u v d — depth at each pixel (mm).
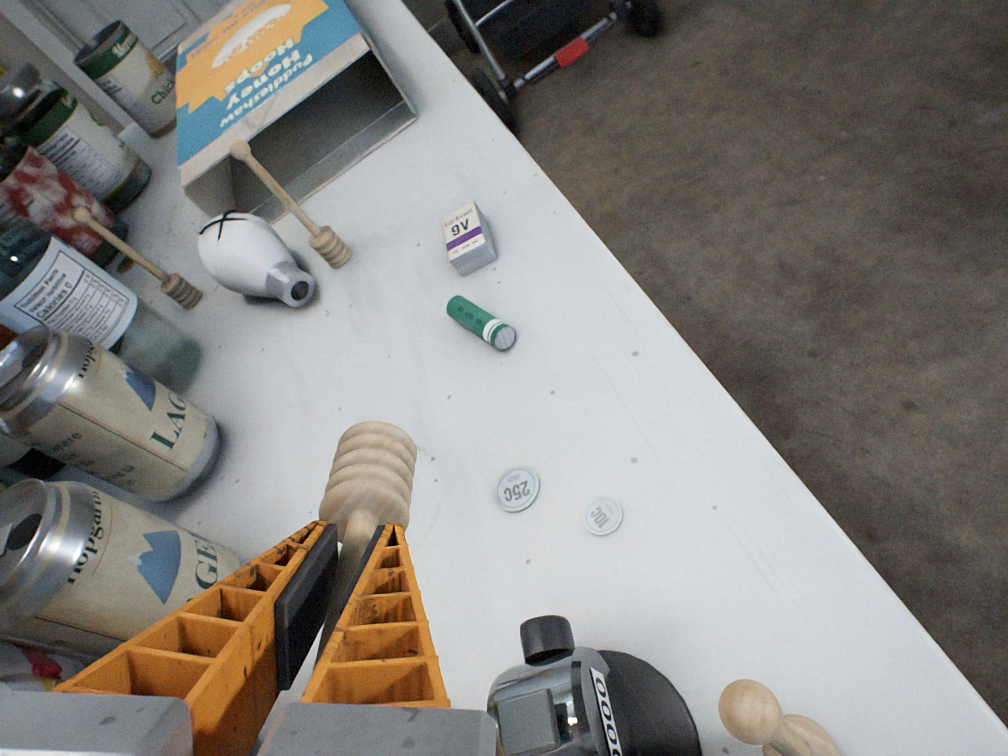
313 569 121
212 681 85
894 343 1196
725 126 1689
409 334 411
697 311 1428
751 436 276
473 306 378
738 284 1417
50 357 346
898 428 1117
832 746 190
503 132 482
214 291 554
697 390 299
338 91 648
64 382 347
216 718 86
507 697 203
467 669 279
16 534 269
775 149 1571
